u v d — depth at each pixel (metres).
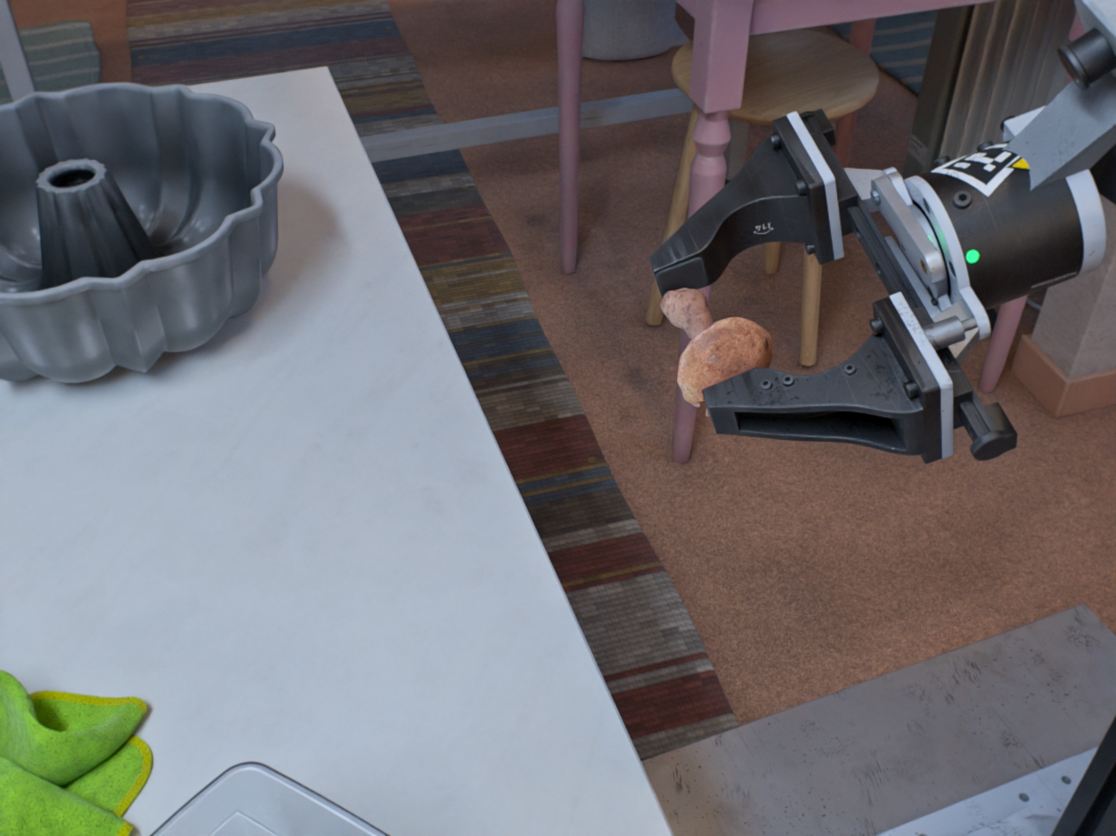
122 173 0.863
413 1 3.081
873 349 0.401
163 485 0.664
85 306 0.664
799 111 1.588
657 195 2.322
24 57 1.765
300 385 0.731
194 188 0.859
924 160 2.103
